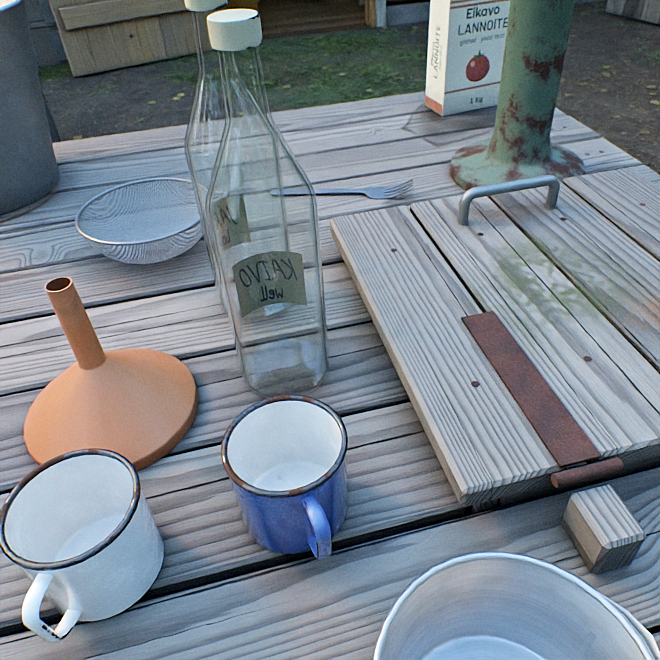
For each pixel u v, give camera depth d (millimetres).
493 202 733
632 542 386
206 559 431
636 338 521
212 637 389
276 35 3690
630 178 748
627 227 660
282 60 3286
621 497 454
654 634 379
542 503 453
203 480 484
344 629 389
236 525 451
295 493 376
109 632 394
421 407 474
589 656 336
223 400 552
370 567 420
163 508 466
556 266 620
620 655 316
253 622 395
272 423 456
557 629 348
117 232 775
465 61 1016
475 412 464
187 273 718
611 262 610
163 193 800
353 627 389
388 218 702
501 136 825
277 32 3745
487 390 481
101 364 497
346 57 3251
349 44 3442
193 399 537
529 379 484
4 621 403
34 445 499
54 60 3417
